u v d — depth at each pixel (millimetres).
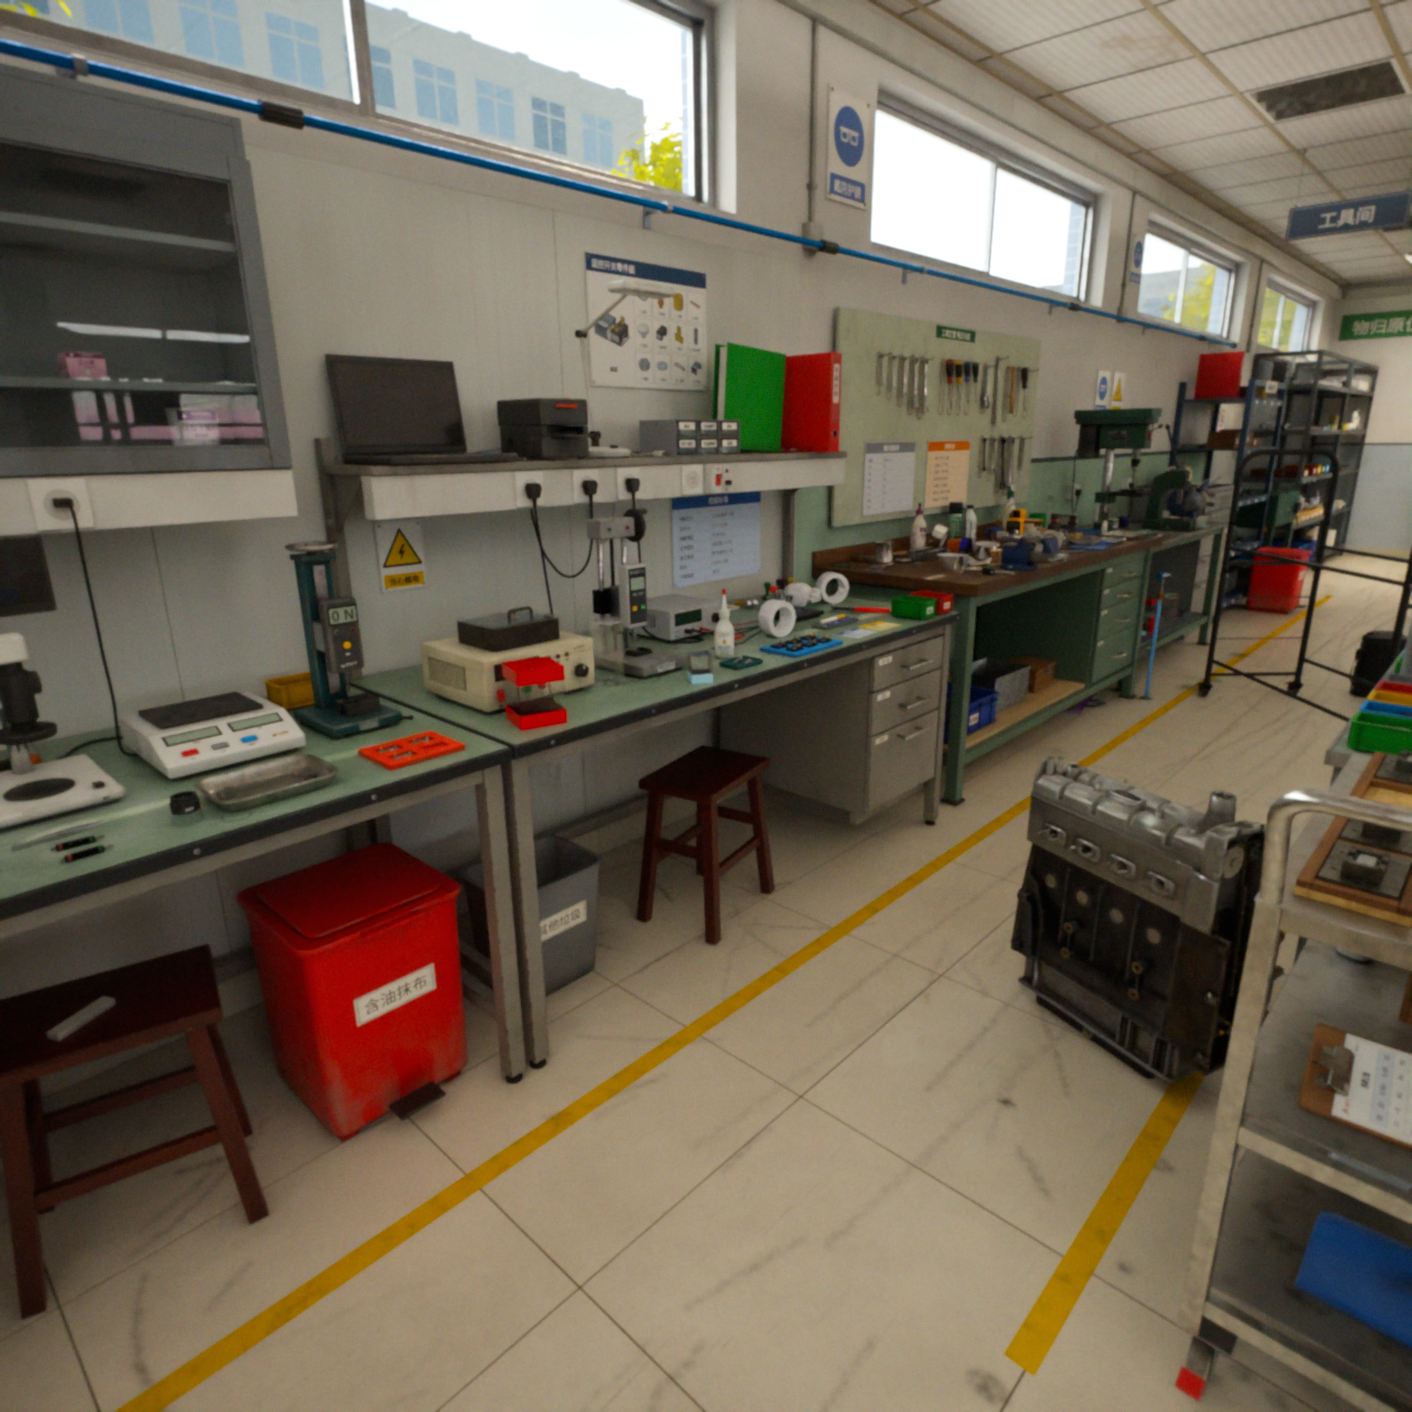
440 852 2519
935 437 3988
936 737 3080
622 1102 1871
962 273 3962
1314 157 5043
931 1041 2049
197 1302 1445
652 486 2495
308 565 1787
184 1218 1602
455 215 2200
